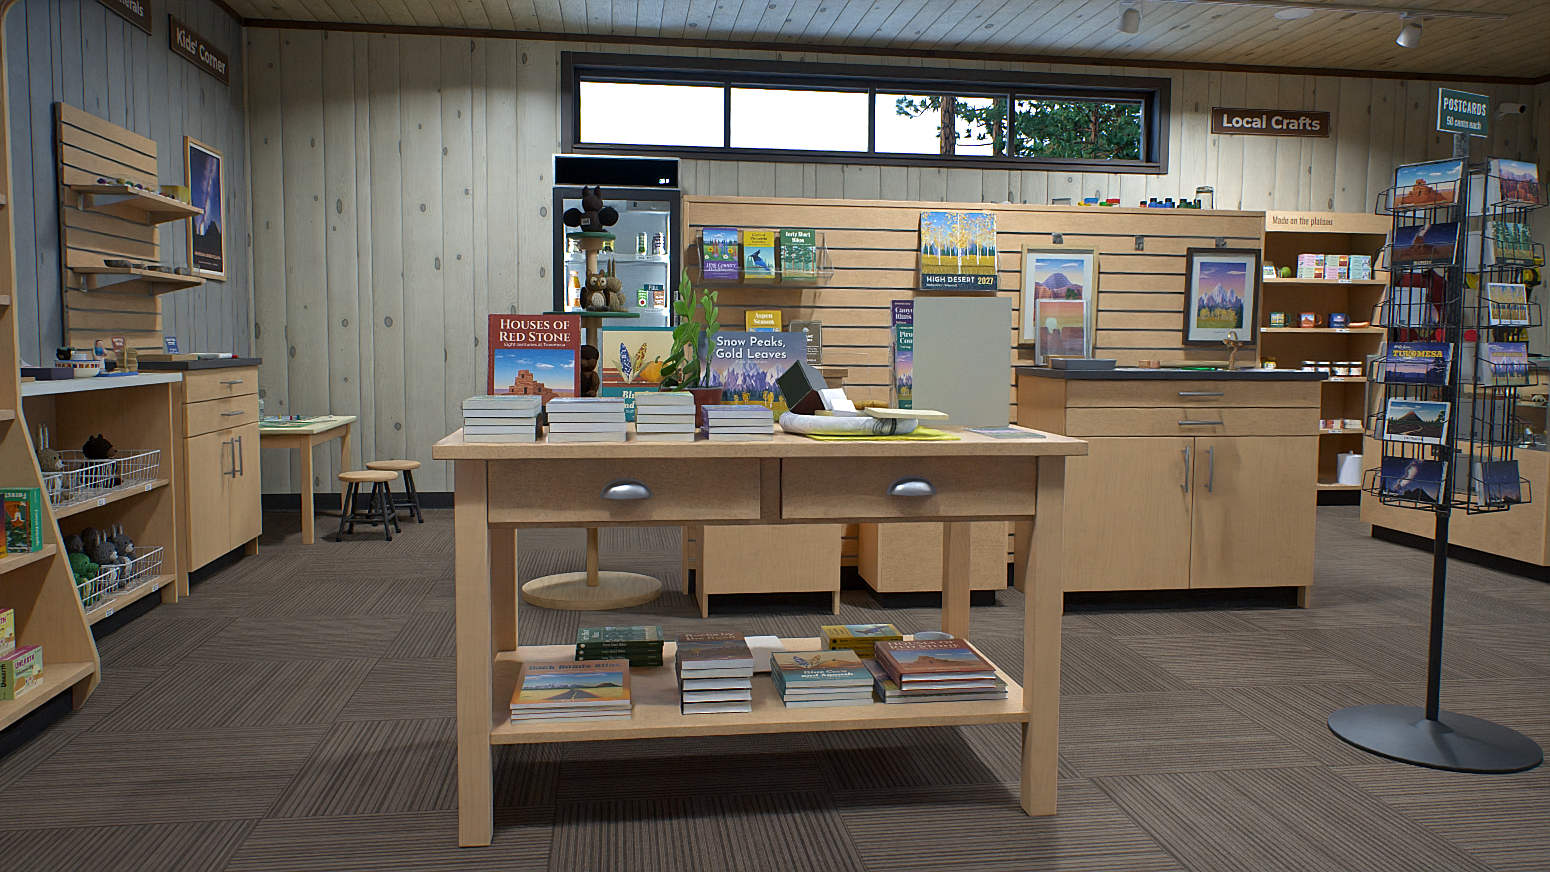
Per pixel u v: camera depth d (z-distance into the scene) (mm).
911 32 6477
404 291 6538
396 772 2625
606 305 4304
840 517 2304
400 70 6444
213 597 4360
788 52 6750
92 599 3662
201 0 5688
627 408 2734
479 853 2216
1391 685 3361
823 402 2462
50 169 4163
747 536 4084
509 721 2319
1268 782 2609
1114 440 4149
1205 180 7189
